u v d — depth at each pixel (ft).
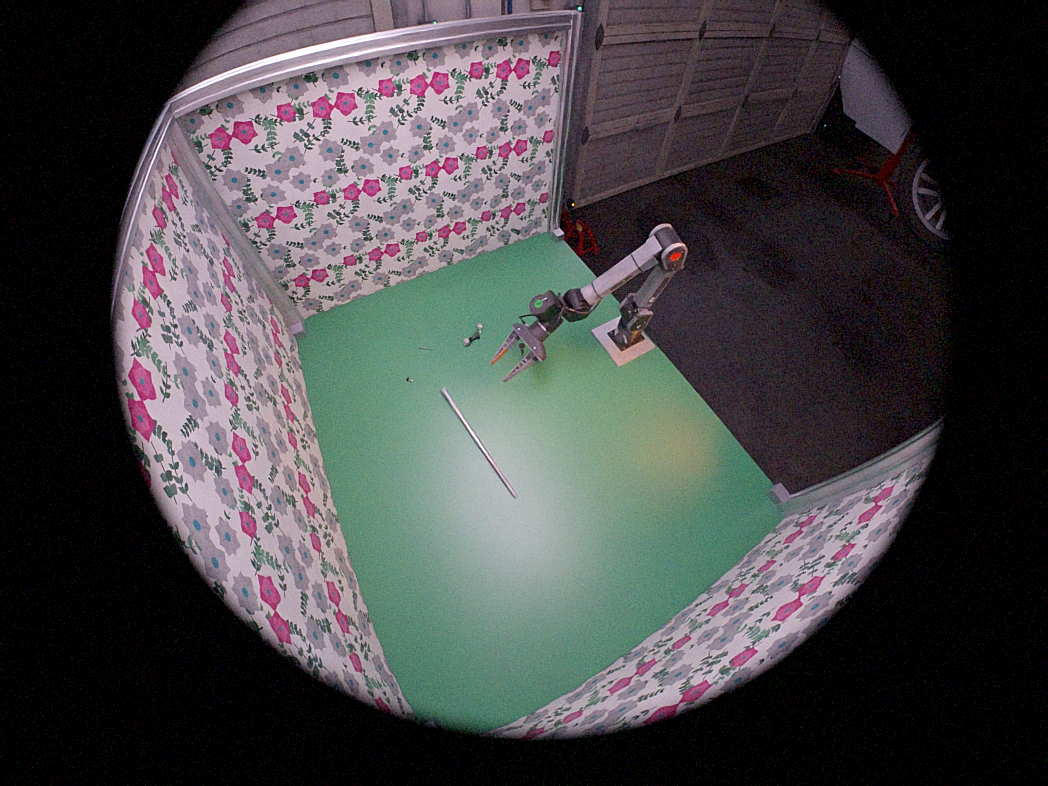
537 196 4.453
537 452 3.217
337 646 1.740
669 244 2.776
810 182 11.333
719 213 9.886
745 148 11.967
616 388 3.624
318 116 2.643
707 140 10.630
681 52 7.713
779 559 2.174
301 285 3.639
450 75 2.939
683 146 10.240
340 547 2.555
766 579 2.025
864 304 8.124
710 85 8.965
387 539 2.733
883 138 5.496
